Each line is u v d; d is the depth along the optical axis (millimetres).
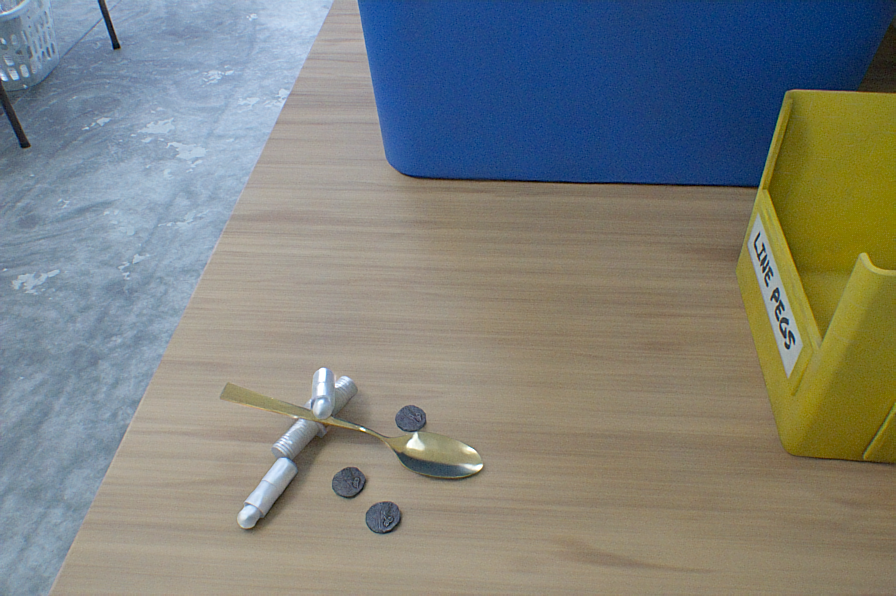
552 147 527
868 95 389
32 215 1989
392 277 476
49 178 2119
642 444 379
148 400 404
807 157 416
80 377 1562
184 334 441
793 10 445
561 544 339
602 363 420
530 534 343
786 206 438
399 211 529
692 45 465
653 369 416
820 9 443
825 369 327
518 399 401
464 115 513
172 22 2923
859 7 441
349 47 730
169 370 420
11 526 1307
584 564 332
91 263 1837
